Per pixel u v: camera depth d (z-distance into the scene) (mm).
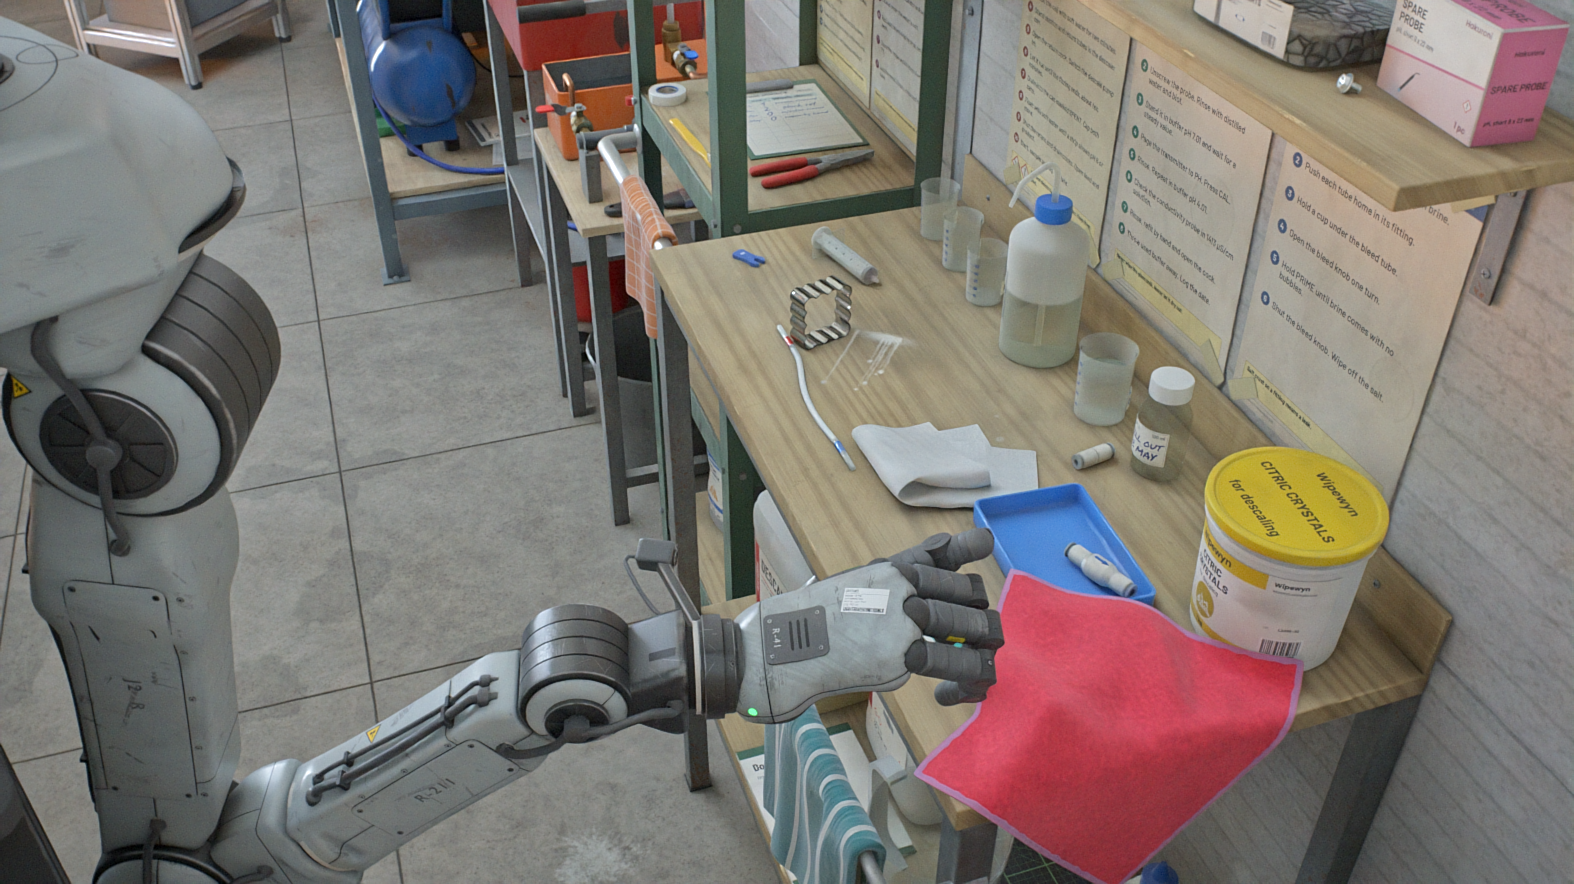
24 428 693
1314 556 979
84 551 760
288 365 3051
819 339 1440
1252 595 1023
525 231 3236
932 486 1235
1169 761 1002
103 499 697
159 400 684
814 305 1496
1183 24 961
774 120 1922
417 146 3402
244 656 2339
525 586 2479
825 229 1582
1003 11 1521
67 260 588
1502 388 941
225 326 726
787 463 1274
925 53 1663
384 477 2731
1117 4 994
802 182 1778
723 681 860
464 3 3719
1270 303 1167
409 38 3197
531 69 2521
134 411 681
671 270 1557
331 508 2654
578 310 3168
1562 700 942
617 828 2057
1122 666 1041
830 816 1069
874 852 1050
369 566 2522
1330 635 1047
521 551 2555
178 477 711
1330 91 868
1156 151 1286
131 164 598
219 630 858
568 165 2420
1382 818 1159
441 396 2954
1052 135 1468
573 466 2759
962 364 1405
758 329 1458
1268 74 889
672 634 874
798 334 1424
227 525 828
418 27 3210
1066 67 1412
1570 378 884
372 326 3180
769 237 1619
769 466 1270
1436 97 822
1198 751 1007
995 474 1255
